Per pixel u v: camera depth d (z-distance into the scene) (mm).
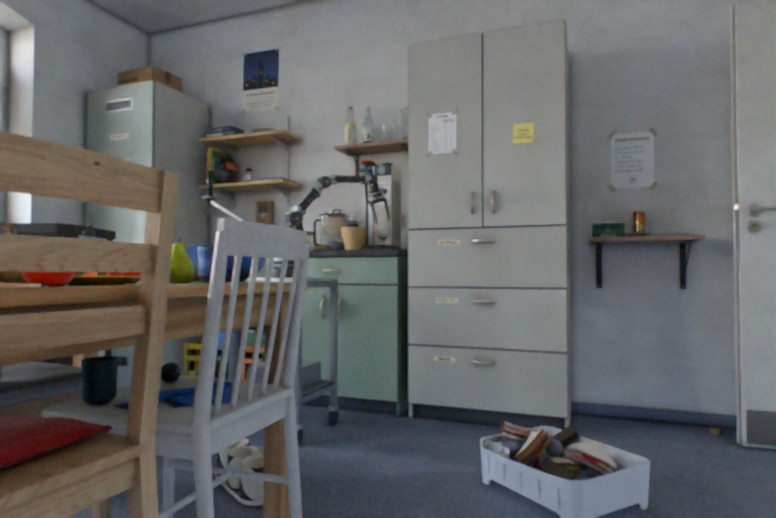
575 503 1552
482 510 1683
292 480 1397
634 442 2372
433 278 2711
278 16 3636
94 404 1218
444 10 3202
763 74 2317
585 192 2881
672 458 2167
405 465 2077
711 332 2647
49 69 3303
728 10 2658
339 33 3460
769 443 2272
